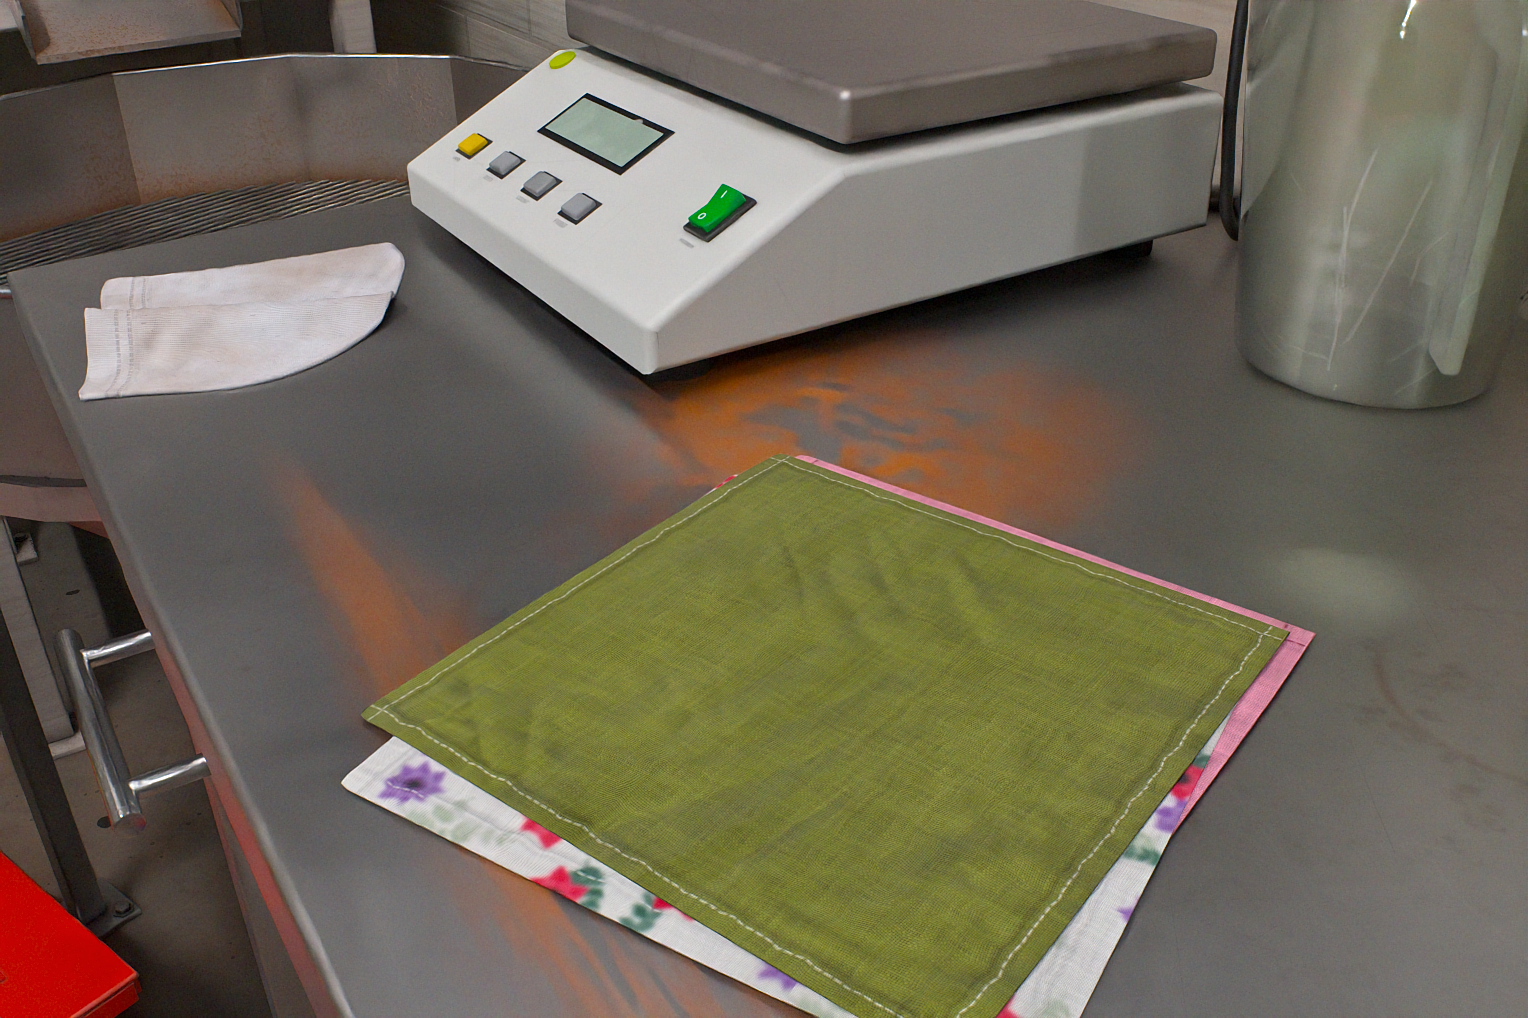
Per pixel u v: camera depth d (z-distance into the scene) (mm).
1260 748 384
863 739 382
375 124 1413
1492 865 343
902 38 651
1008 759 374
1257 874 343
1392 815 360
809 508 491
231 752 386
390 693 403
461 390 588
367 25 1577
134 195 1387
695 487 514
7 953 1001
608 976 317
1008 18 692
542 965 320
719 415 565
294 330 634
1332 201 526
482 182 700
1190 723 387
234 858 880
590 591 447
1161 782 366
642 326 556
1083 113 646
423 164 744
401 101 1398
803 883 336
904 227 604
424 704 397
